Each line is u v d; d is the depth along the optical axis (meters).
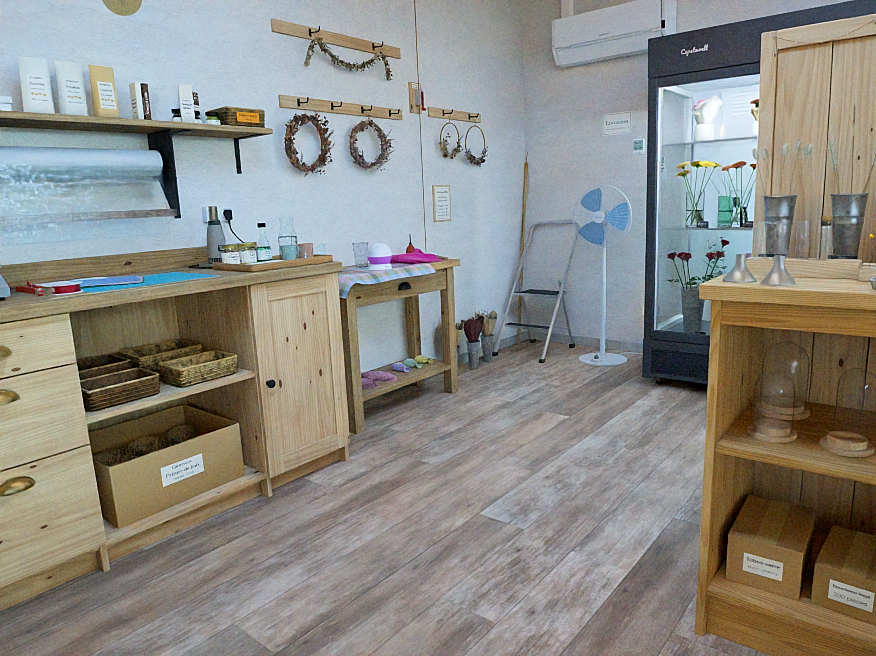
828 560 1.433
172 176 2.418
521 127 4.661
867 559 1.427
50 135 2.219
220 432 2.300
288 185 3.060
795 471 1.789
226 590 1.834
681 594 1.725
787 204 1.558
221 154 2.761
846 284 1.294
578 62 4.228
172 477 2.160
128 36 2.398
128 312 2.487
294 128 2.947
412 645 1.574
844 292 1.203
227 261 2.407
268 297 2.323
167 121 2.334
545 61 4.490
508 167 4.571
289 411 2.458
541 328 4.335
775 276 1.319
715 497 1.509
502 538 2.062
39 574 1.799
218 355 2.390
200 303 2.503
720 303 1.387
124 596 1.819
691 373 3.455
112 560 2.008
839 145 1.543
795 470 1.788
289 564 1.960
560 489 2.393
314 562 1.966
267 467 2.400
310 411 2.542
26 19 2.122
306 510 2.311
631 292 4.383
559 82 4.450
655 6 3.742
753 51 2.974
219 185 2.768
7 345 1.667
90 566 1.953
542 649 1.539
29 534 1.748
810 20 2.801
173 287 2.002
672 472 2.492
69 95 2.138
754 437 1.478
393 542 2.066
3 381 1.666
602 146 4.330
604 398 3.447
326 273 2.550
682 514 2.160
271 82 2.929
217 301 2.416
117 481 2.006
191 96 2.422
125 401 1.997
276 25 2.900
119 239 2.447
